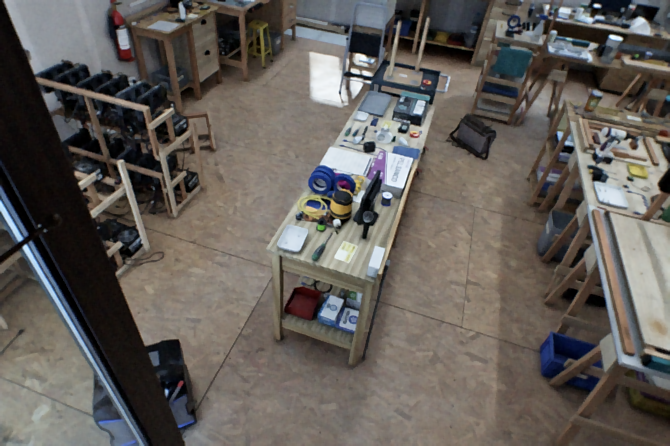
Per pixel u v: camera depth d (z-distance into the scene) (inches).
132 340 43.67
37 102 26.29
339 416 84.39
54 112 121.40
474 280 113.78
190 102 174.50
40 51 120.79
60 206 30.21
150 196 129.29
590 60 155.54
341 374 91.03
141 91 108.94
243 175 140.57
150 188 128.45
